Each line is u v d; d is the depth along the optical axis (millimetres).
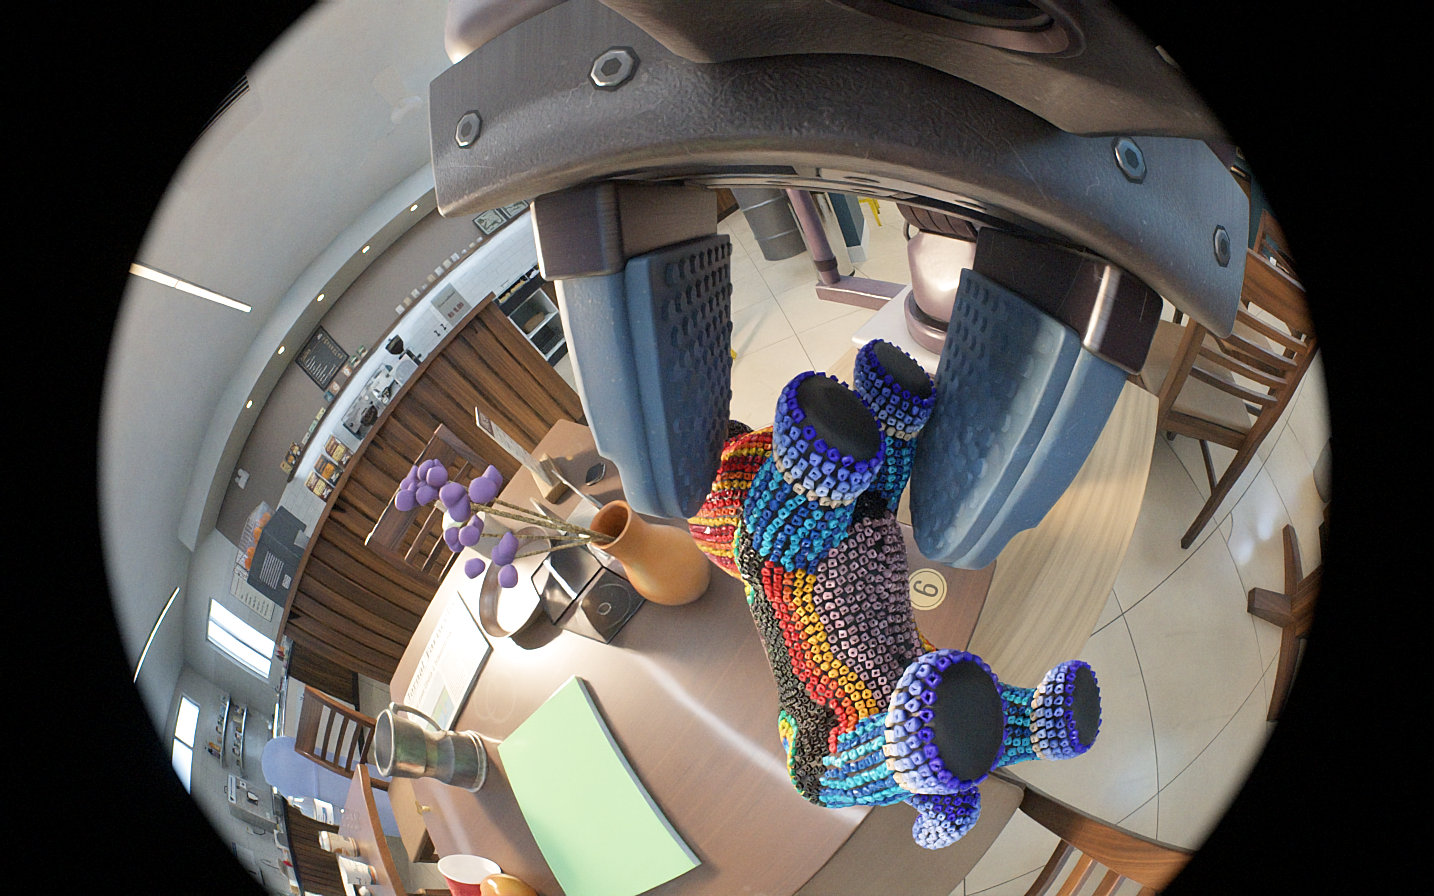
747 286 2522
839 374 571
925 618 222
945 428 59
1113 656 429
